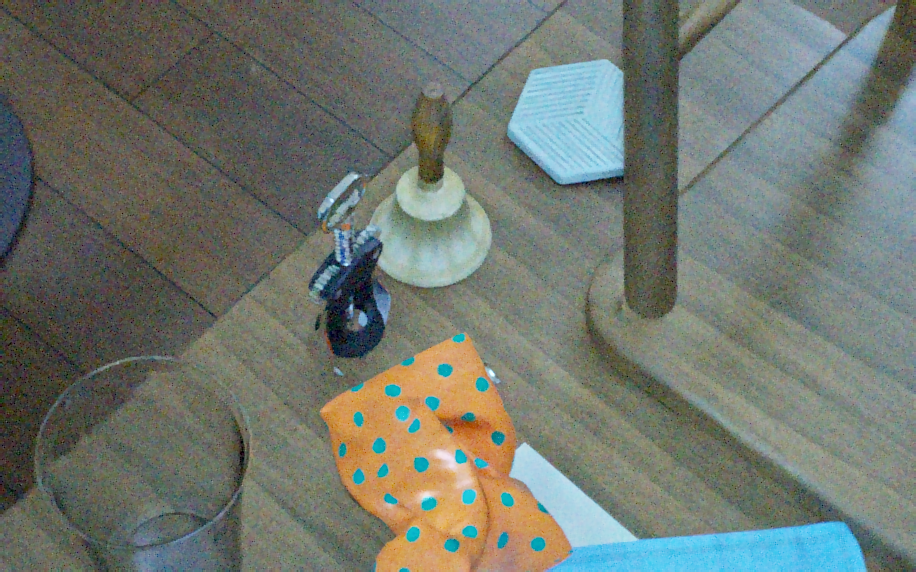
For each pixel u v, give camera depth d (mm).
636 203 1115
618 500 1180
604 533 1167
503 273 1268
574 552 1158
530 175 1312
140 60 2306
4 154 2210
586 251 1279
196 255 2155
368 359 1231
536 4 2363
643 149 1067
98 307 2116
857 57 1334
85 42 2319
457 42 2329
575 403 1216
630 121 1054
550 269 1271
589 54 1370
